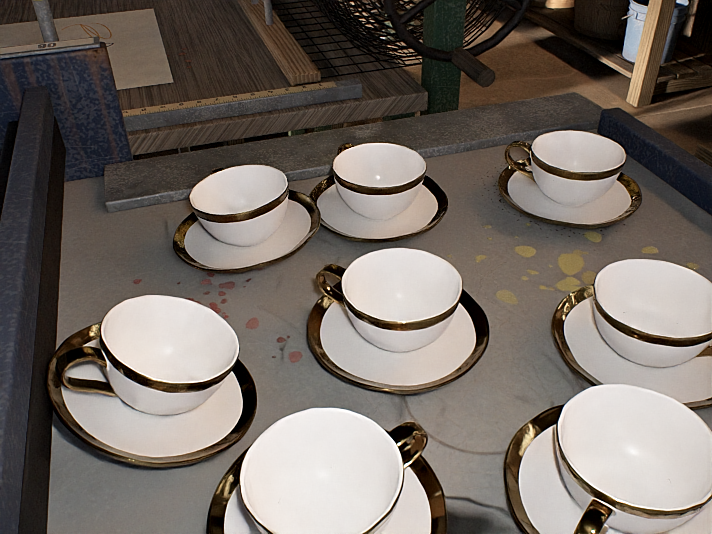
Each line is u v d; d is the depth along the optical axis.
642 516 0.332
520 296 0.545
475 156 0.735
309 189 0.686
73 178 0.714
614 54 3.051
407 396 0.462
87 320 0.532
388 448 0.366
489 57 3.379
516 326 0.516
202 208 0.590
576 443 0.396
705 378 0.456
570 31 3.302
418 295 0.511
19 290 0.394
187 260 0.566
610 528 0.372
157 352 0.456
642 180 0.687
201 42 1.230
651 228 0.618
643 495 0.382
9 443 0.314
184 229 0.611
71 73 0.654
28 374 0.371
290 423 0.379
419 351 0.484
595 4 3.123
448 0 0.962
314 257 0.593
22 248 0.428
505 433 0.436
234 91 1.046
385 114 1.029
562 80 3.125
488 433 0.436
